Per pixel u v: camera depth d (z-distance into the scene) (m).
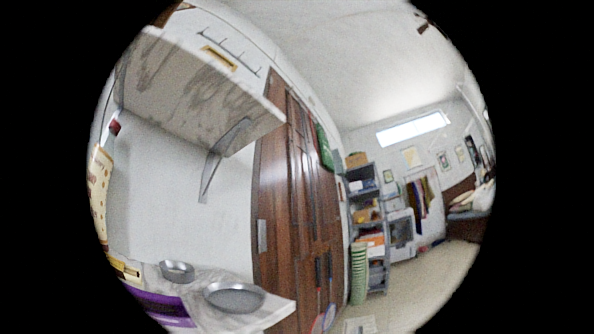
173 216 0.166
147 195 0.128
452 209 0.870
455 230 0.589
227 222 0.269
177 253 0.141
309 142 0.887
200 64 0.097
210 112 0.176
